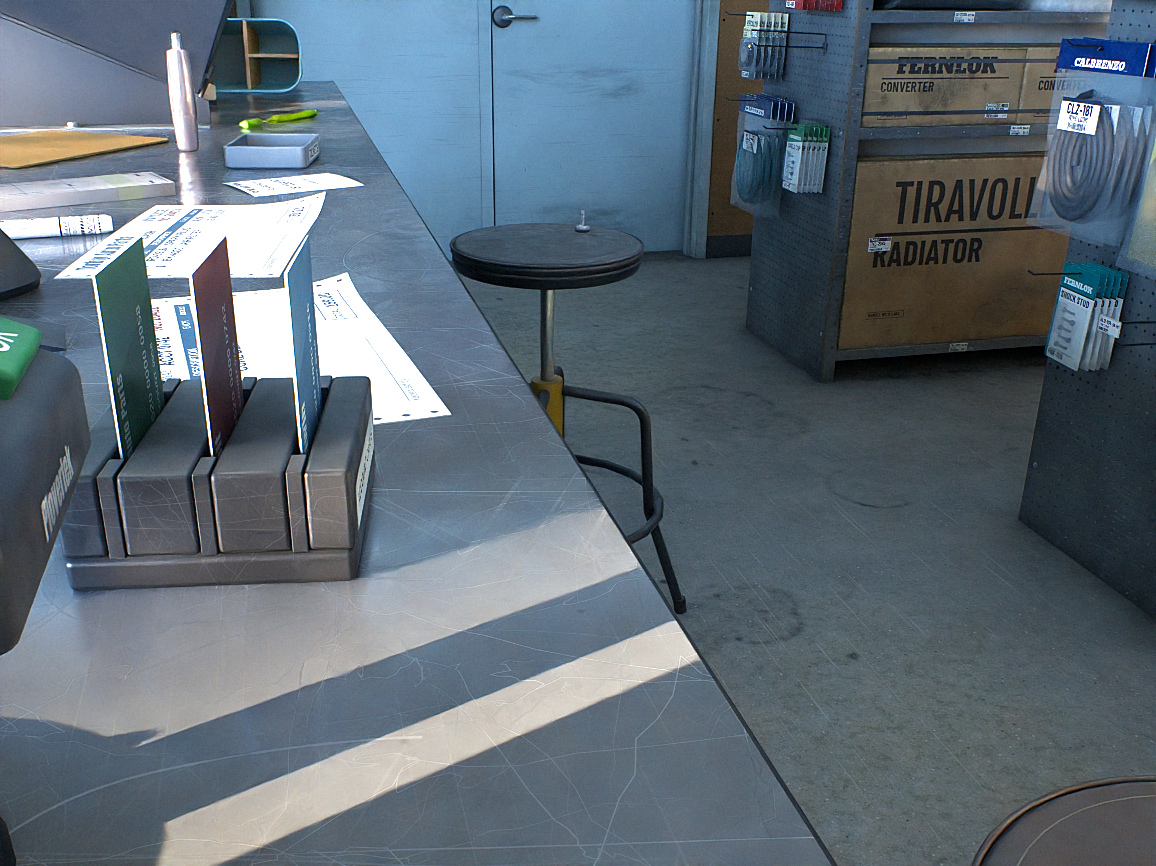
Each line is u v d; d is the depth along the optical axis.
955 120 3.333
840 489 2.795
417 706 0.300
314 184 1.024
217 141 1.284
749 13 3.555
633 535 2.045
